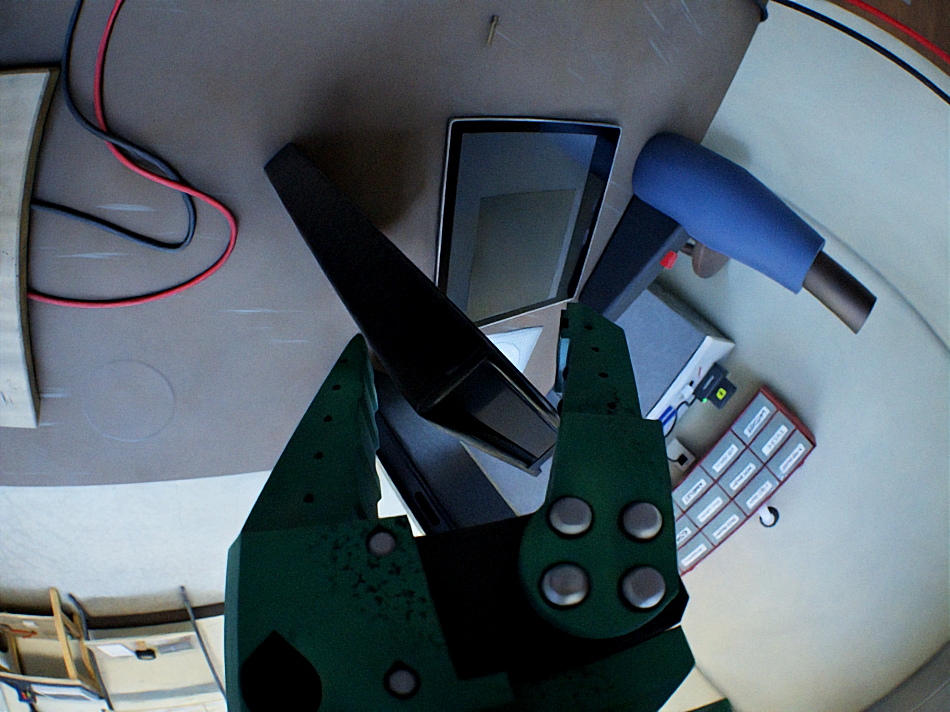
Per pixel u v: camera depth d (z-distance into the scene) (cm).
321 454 7.5
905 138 26.7
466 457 28.5
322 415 8.3
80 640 117.3
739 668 108.5
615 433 6.2
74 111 7.8
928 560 56.3
